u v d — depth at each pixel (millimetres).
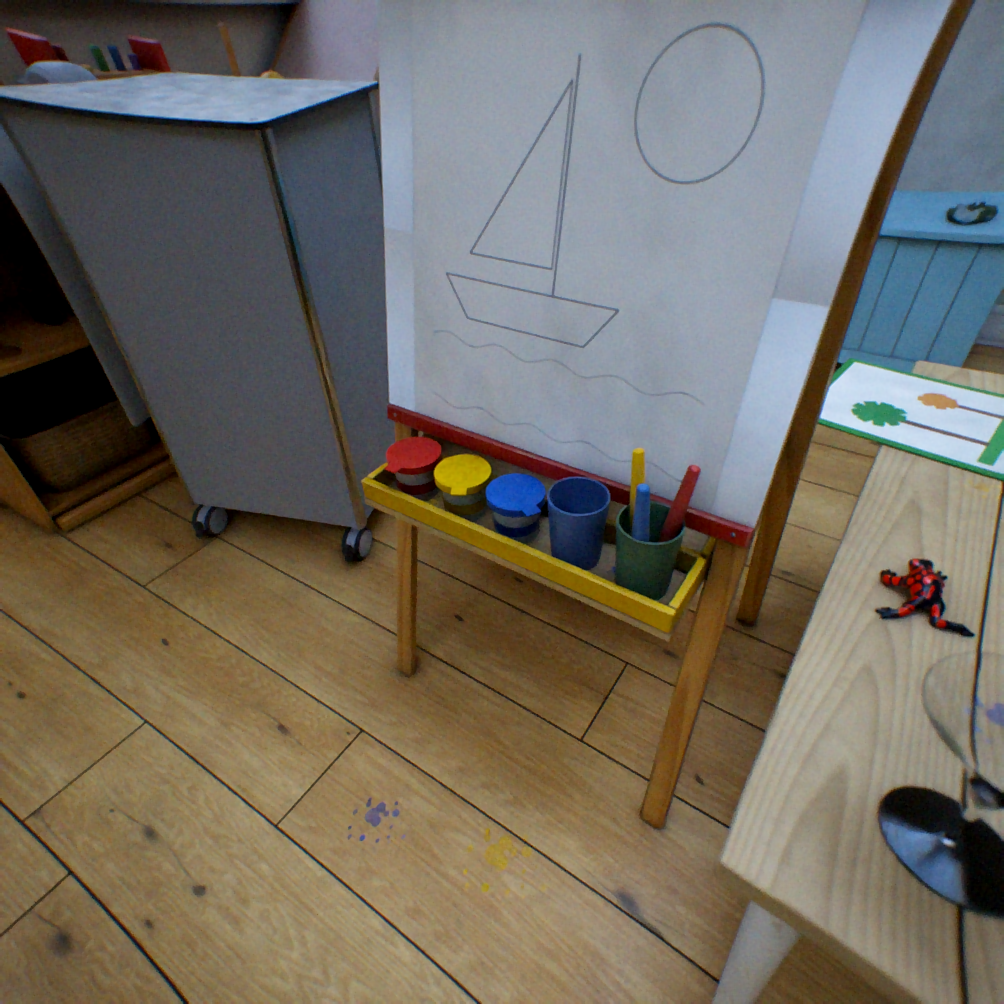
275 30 2040
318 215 1108
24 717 1194
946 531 768
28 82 1153
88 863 997
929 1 493
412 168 773
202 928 921
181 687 1225
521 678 1209
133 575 1464
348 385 1283
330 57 1932
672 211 628
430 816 1019
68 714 1193
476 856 972
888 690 604
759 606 1236
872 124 526
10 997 899
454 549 1491
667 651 1248
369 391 1377
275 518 1603
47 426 1775
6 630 1354
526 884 941
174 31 1823
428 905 925
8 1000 897
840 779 541
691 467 652
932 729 574
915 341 1890
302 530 1564
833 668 624
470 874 954
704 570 758
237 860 983
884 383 1031
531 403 805
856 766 549
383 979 865
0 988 907
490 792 1045
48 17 1630
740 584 1379
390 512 896
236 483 1434
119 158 1024
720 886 934
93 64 1704
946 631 655
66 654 1299
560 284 721
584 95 634
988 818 520
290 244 1035
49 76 1141
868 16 509
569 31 621
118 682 1241
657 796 964
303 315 1106
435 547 1499
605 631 1289
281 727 1150
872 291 1880
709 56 567
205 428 1349
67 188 1082
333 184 1142
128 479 1750
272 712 1175
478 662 1240
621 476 772
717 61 565
